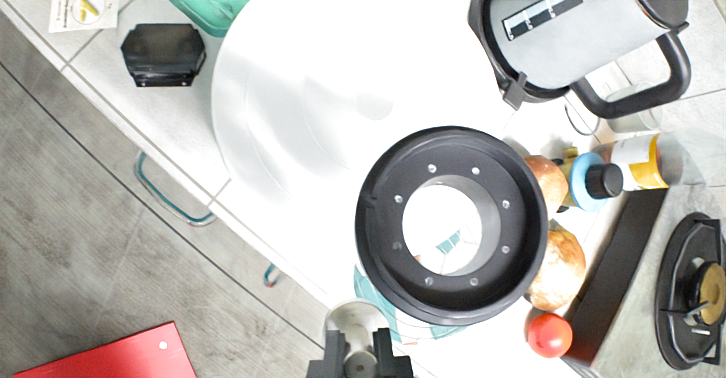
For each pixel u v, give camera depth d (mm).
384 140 387
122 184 1085
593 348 471
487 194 227
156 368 1074
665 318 501
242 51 350
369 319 213
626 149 508
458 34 421
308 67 367
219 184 412
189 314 1127
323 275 442
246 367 1169
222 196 412
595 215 577
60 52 362
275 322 1205
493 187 224
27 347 964
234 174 343
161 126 395
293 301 1226
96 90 375
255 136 350
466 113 417
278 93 358
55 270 1009
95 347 1032
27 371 948
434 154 225
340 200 370
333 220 367
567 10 395
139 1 390
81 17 366
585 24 390
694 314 501
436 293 215
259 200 348
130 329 1069
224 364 1149
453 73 415
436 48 411
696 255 536
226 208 413
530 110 544
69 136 1039
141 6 391
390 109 391
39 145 1008
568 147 564
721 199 650
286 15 364
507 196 223
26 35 350
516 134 534
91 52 373
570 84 508
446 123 409
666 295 503
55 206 1018
